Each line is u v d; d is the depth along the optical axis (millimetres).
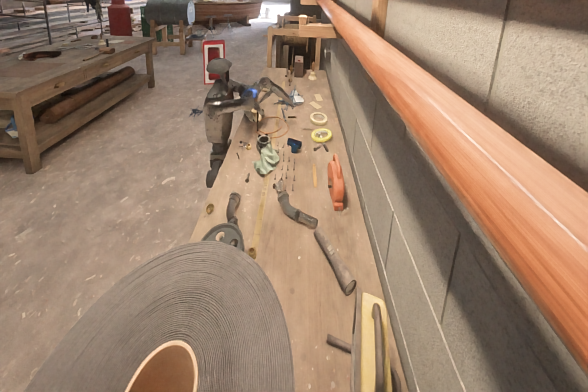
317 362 526
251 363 284
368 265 711
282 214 854
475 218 134
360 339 427
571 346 87
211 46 3672
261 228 803
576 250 92
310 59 3240
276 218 839
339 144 1233
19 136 1916
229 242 642
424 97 210
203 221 818
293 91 1645
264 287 355
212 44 3671
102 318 318
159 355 292
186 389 309
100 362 282
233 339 306
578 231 96
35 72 2158
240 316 323
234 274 369
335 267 675
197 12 7320
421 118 197
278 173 1033
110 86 2962
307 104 1617
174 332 308
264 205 884
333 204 879
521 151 137
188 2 5096
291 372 279
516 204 115
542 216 106
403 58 295
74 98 2512
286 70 2155
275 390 266
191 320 318
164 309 328
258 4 8438
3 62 2362
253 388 267
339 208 858
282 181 963
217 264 381
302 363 524
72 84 2294
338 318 596
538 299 98
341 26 583
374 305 442
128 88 3070
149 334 305
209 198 904
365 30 456
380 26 780
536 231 104
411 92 226
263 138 1191
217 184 966
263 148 1125
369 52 358
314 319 593
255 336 306
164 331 308
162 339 302
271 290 352
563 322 88
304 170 1056
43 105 2476
